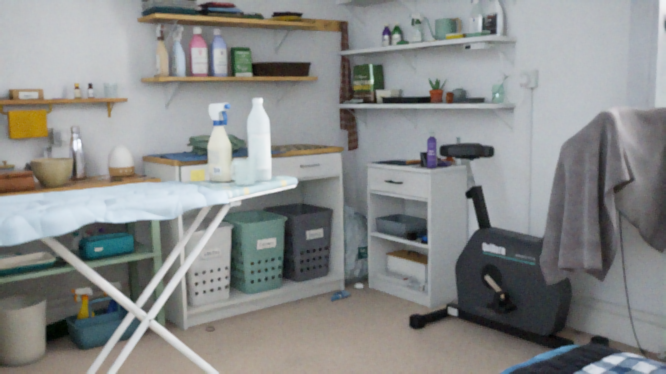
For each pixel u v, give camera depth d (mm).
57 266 2956
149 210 1788
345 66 4214
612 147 2302
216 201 1903
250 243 3522
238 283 3638
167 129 3588
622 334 3001
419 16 3726
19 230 1589
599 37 2962
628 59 2847
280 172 3539
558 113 3167
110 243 3093
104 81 3353
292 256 3779
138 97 3471
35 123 3073
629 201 2487
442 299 3605
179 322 3344
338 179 3833
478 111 3552
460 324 3298
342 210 3854
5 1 3040
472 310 3176
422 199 3516
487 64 3471
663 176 2612
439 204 3514
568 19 3074
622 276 2993
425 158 3538
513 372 1353
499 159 3474
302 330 3263
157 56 3364
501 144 3453
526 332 2969
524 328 2942
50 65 3187
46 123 3107
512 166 3412
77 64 3264
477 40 3234
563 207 2541
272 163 3502
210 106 2194
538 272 2852
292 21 3768
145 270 3591
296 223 3716
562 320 2854
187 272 3353
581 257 2442
